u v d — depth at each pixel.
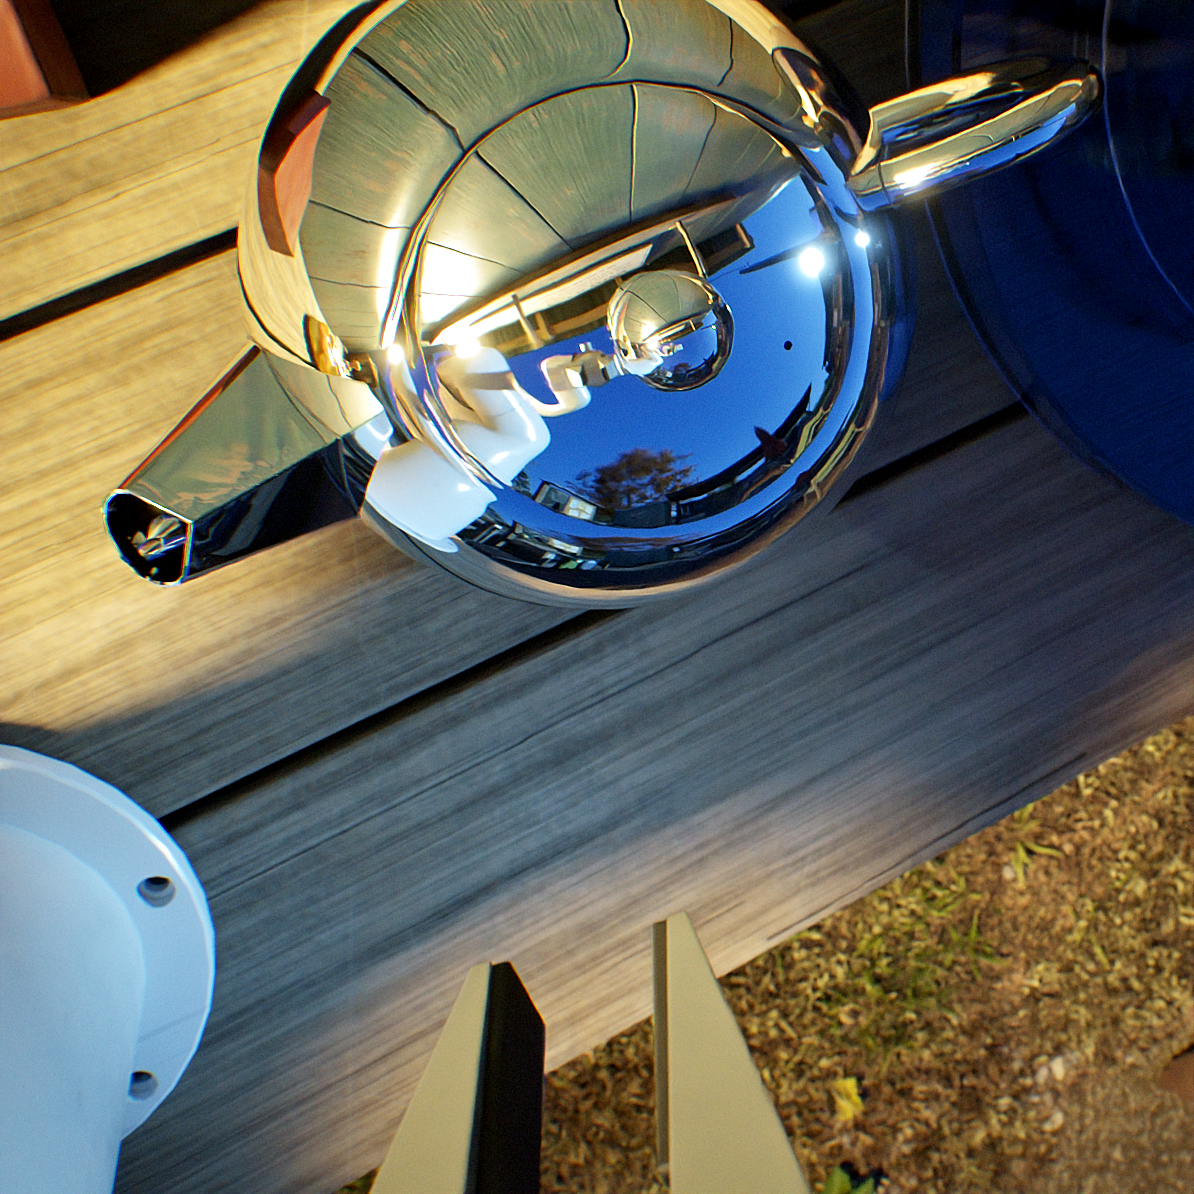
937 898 1.522
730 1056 0.156
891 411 0.327
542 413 0.272
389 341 0.269
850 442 0.311
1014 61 0.352
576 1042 0.459
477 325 0.266
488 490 0.282
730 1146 0.147
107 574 0.376
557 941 0.447
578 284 0.265
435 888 0.429
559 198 0.263
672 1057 0.158
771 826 0.463
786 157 0.283
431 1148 0.154
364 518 0.306
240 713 0.396
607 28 0.273
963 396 0.448
